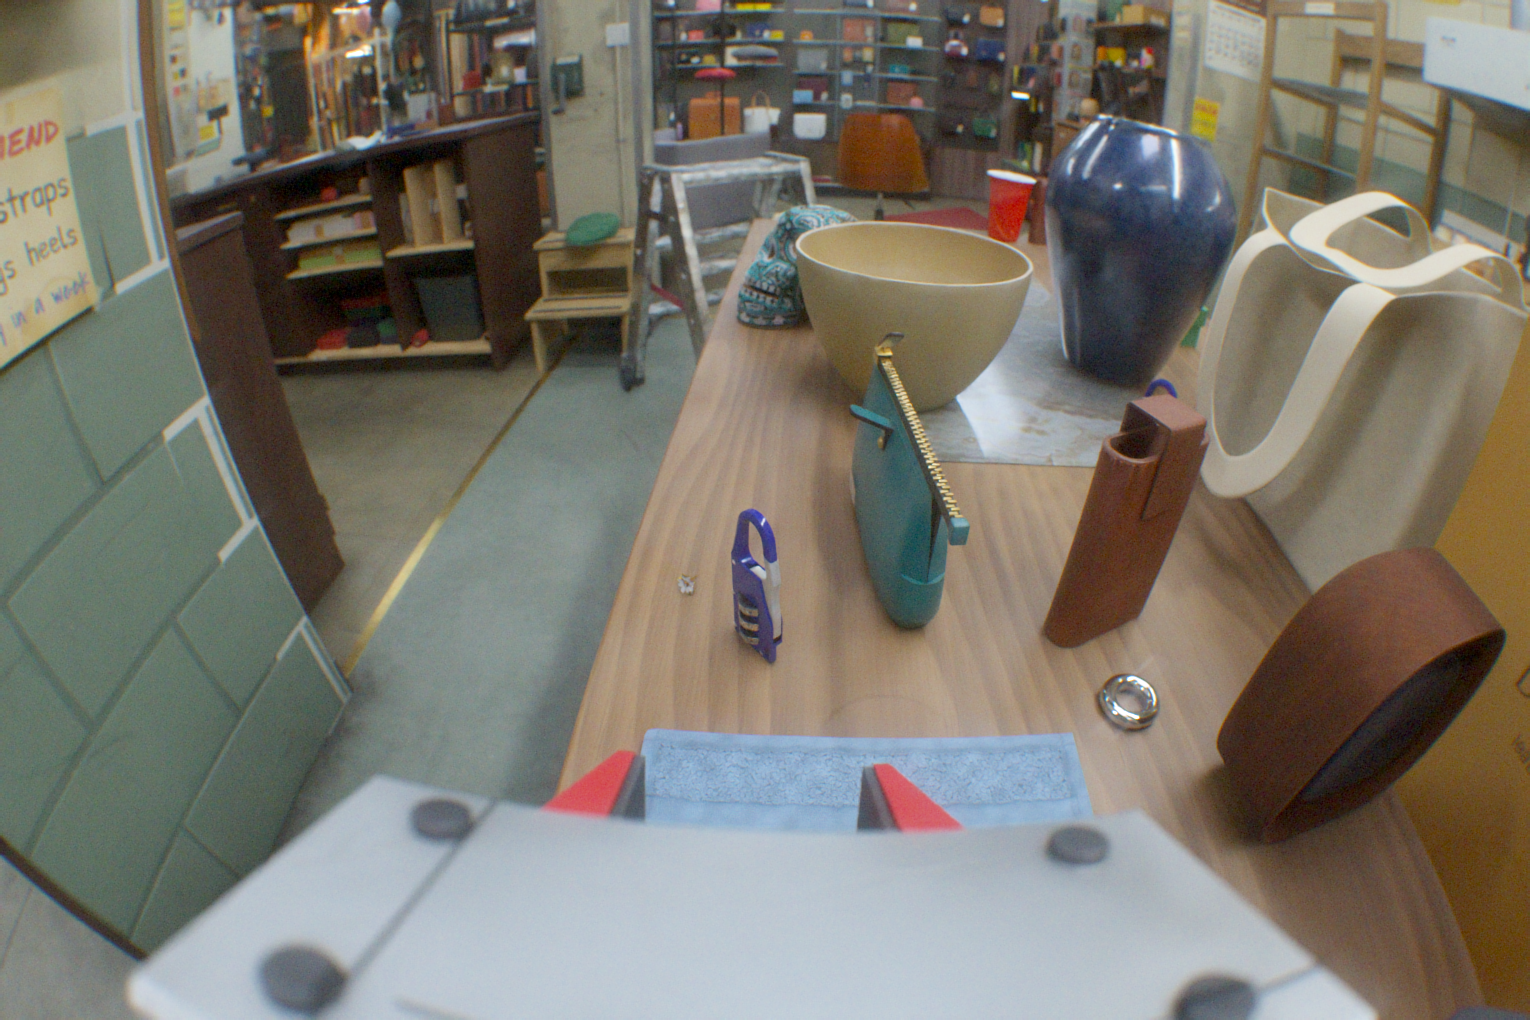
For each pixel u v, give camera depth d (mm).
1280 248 372
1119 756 261
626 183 2415
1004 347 637
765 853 54
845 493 430
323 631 1272
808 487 435
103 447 552
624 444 1947
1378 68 1147
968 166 5355
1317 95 1694
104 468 555
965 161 5332
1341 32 1534
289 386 2361
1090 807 236
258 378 1117
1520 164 907
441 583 1430
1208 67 1961
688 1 4644
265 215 2001
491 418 2085
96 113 428
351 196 2066
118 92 453
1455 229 1245
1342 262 289
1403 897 166
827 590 356
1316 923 172
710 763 261
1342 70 1622
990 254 529
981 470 454
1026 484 440
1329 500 336
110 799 493
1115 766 256
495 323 2301
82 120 408
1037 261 934
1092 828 54
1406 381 266
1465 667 174
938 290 412
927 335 435
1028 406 533
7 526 387
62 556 478
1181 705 281
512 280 2412
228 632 802
